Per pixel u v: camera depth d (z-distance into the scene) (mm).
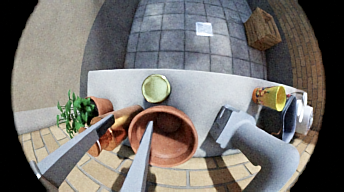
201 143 291
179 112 167
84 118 178
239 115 201
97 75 347
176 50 968
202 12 904
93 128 60
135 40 1033
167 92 246
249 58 843
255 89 250
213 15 884
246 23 753
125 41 994
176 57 970
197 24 921
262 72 810
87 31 434
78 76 454
